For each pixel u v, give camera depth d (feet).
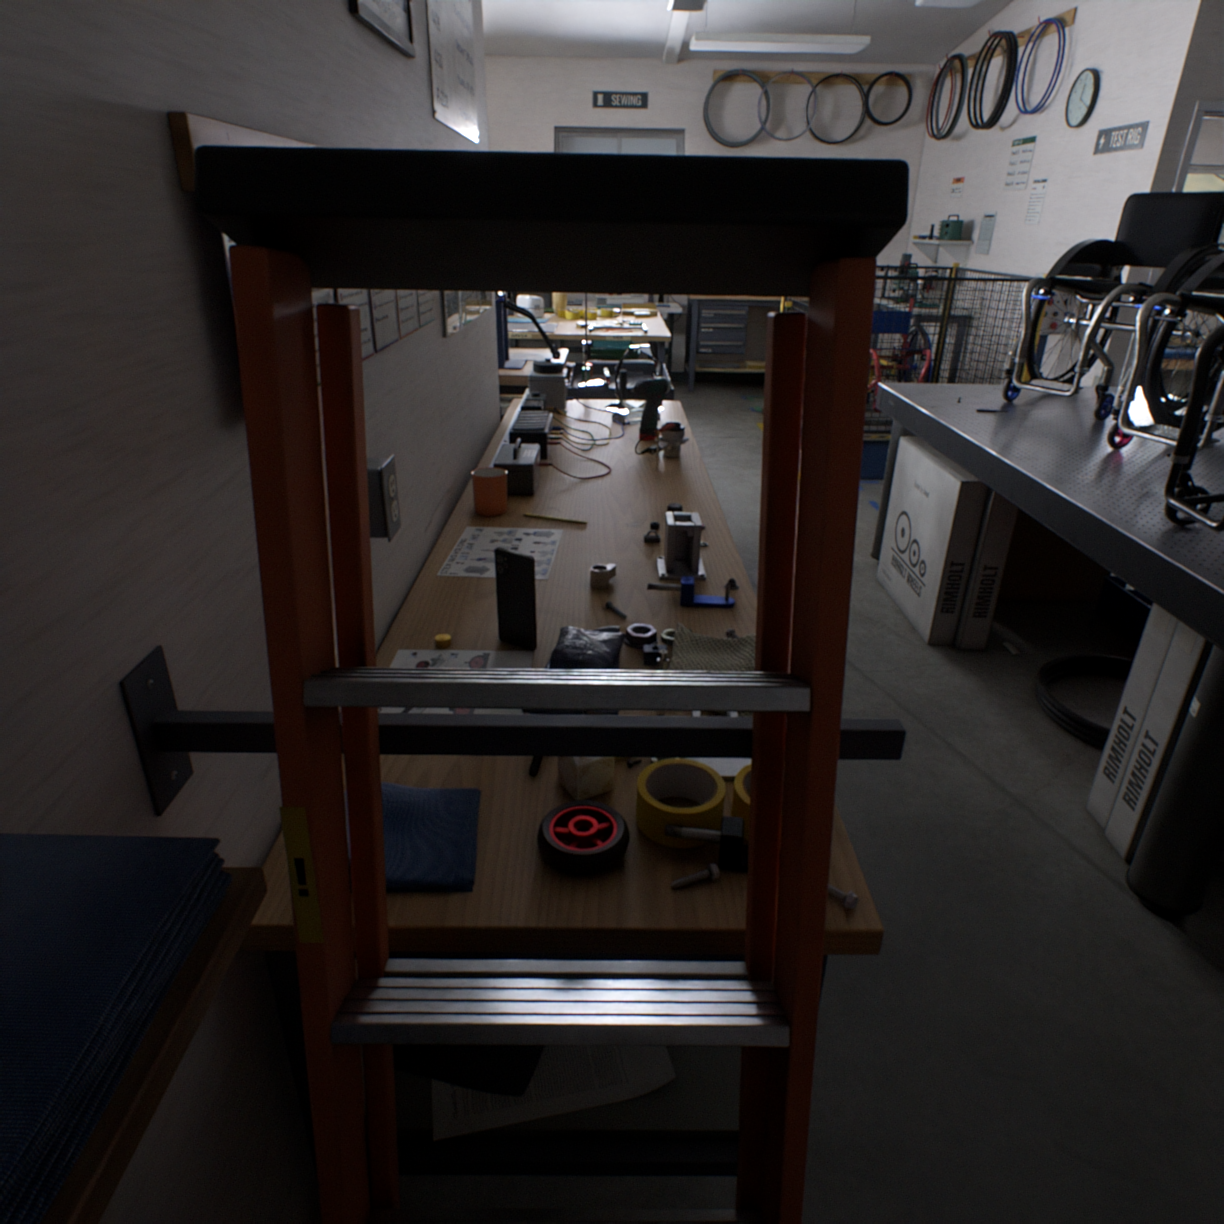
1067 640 10.716
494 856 2.903
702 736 2.203
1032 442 8.941
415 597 4.865
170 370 2.268
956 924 6.319
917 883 6.706
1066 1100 5.058
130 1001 1.083
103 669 1.982
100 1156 0.986
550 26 21.301
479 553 5.515
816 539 1.690
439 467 5.936
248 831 2.808
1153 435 7.969
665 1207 4.469
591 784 3.180
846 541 1.653
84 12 1.878
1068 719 8.710
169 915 1.197
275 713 1.784
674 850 2.946
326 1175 2.309
